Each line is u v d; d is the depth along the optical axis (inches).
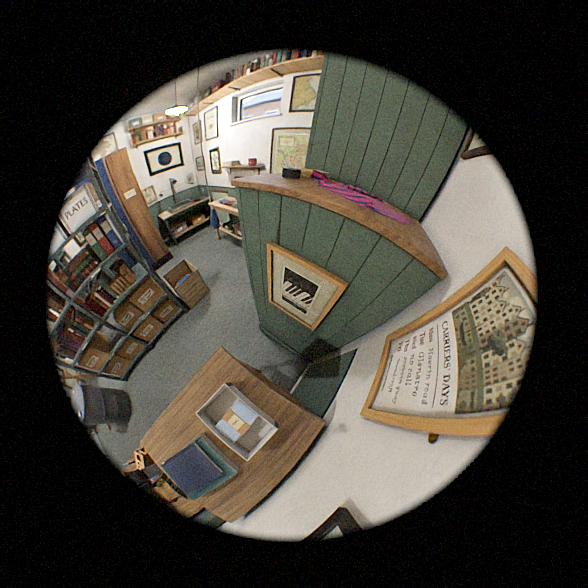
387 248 10.73
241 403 11.57
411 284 11.13
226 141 48.78
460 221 6.99
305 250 17.26
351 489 3.04
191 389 12.36
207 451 7.49
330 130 14.60
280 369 55.04
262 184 12.81
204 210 117.92
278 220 16.17
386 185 17.67
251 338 61.52
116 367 27.47
